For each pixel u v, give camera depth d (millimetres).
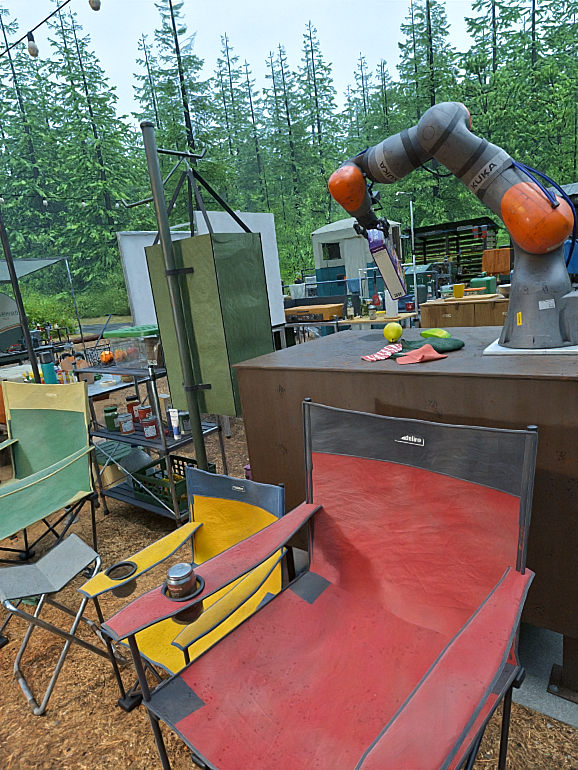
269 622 1283
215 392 2103
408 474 1260
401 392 1464
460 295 3839
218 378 2071
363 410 1564
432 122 1400
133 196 29705
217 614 1297
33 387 2434
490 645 867
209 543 1768
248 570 1186
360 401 1563
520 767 1232
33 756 1420
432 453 1189
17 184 29541
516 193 1374
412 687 1074
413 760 674
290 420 1771
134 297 4519
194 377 2165
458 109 1422
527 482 983
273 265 4375
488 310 3591
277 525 1356
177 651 1441
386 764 670
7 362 8306
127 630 998
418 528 1254
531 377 1216
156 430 2536
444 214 22320
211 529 1763
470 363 1411
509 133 23937
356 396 1567
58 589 1580
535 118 23115
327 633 1255
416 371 1404
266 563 1488
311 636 1254
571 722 1327
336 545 1398
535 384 1225
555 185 1384
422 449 1211
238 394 2063
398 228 7938
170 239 1978
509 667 1039
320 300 5060
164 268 2109
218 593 1657
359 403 1567
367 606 1293
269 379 1784
